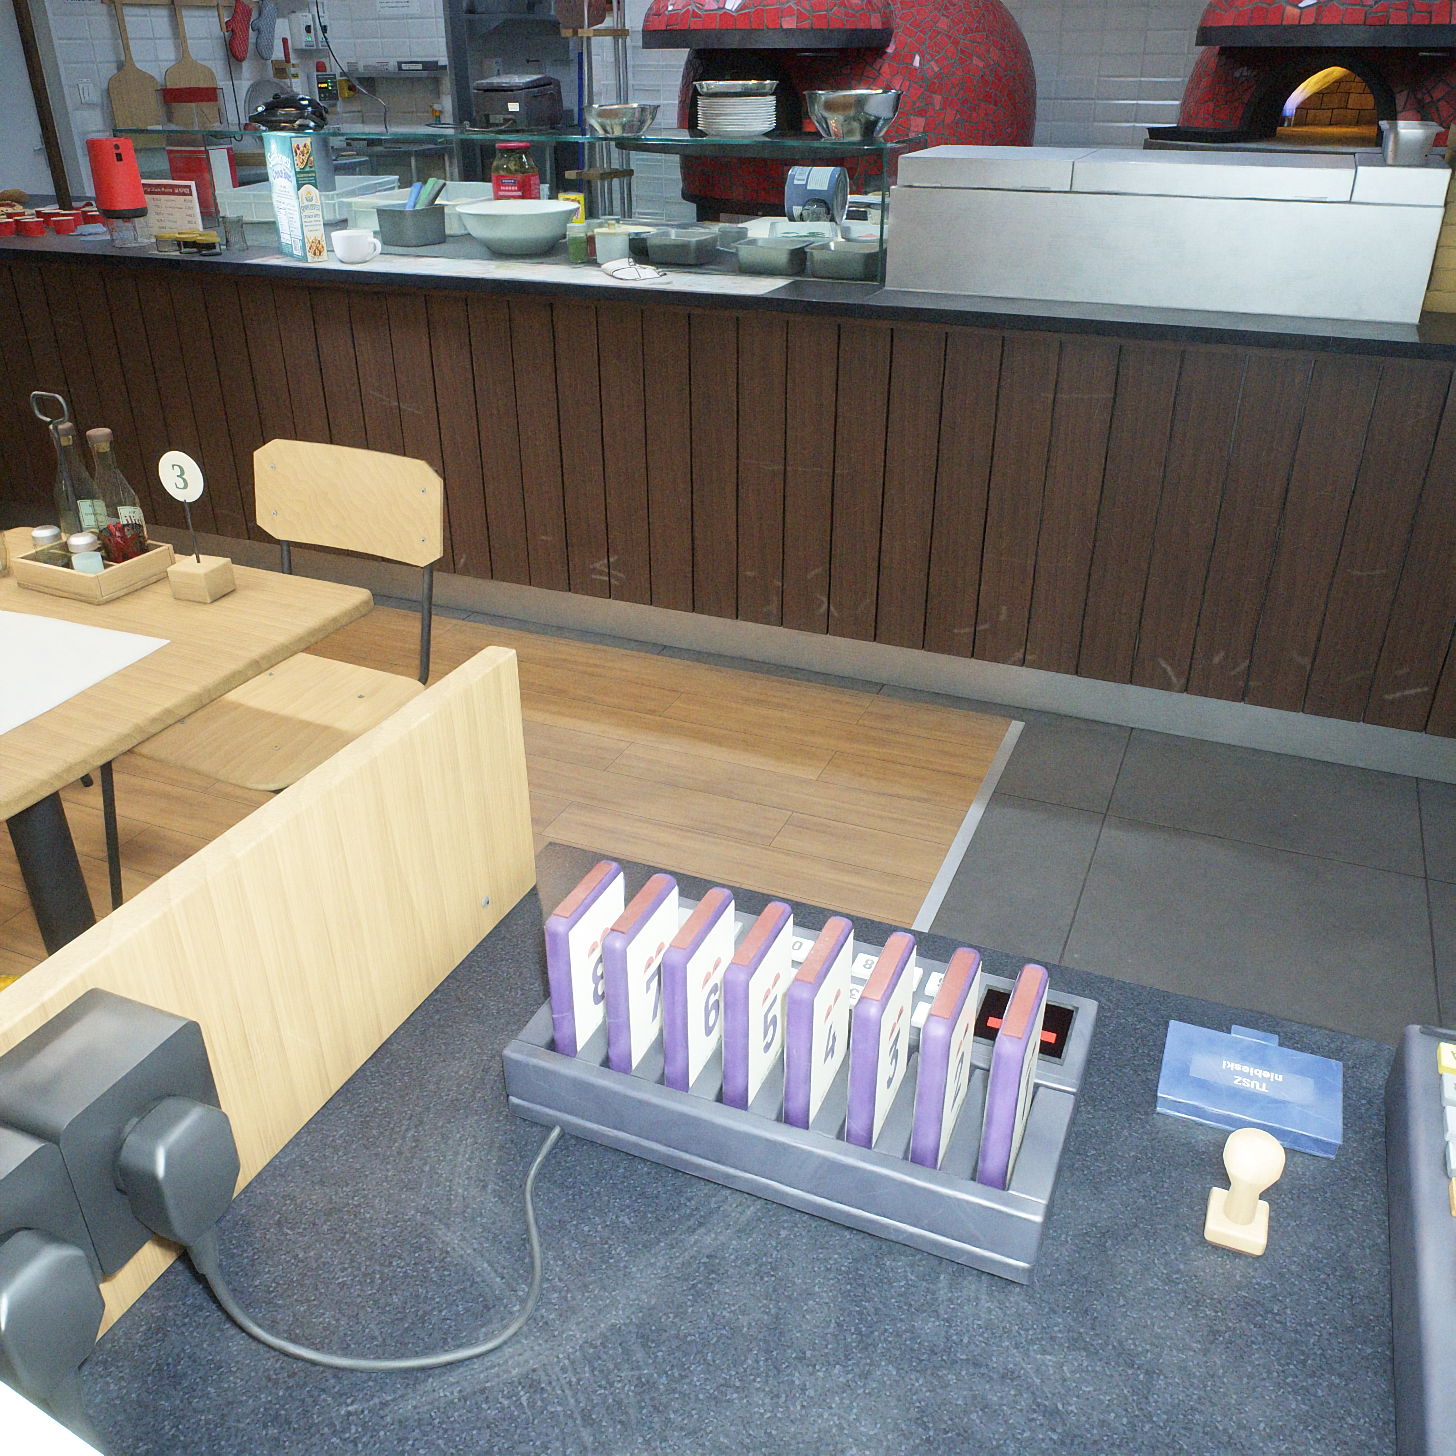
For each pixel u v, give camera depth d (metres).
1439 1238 0.527
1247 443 2.604
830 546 3.082
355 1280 0.574
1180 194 2.582
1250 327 2.486
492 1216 0.605
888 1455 0.501
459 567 3.557
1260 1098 0.651
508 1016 0.731
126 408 3.795
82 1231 0.459
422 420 3.389
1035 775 2.790
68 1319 0.427
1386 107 4.428
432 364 3.304
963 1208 0.559
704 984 0.617
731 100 2.978
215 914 0.566
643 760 2.860
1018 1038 0.537
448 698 0.710
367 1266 0.581
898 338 2.794
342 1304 0.563
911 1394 0.524
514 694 0.773
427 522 2.103
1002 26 5.227
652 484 3.197
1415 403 2.451
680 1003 0.597
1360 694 2.732
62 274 3.668
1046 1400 0.521
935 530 2.953
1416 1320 0.502
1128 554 2.799
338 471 2.175
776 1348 0.543
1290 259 2.546
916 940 0.790
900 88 5.019
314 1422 0.514
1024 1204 0.552
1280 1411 0.515
